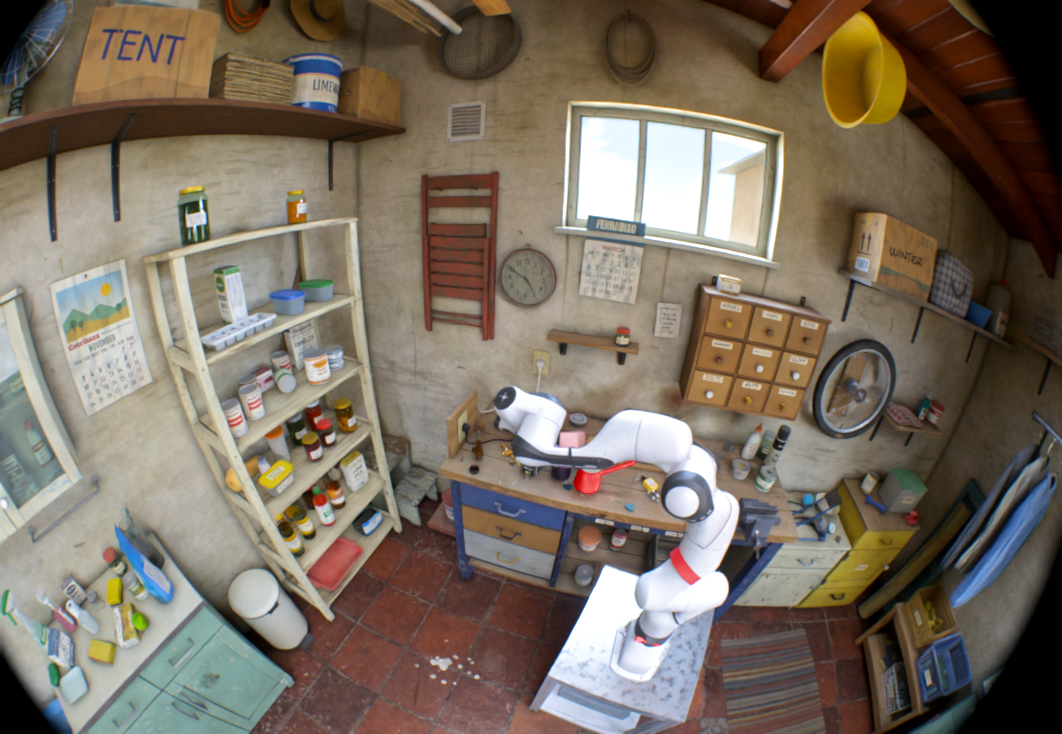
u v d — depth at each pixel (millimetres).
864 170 800
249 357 1227
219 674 601
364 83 1091
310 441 1288
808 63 714
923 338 887
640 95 1065
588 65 1073
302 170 1265
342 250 1651
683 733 815
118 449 661
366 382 1517
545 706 966
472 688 1125
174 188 737
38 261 320
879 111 360
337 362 1411
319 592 1381
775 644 1103
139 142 542
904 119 580
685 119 1113
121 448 673
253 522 1274
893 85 279
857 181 836
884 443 1133
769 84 841
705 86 955
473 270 1571
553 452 789
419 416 2090
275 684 839
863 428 1081
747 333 1128
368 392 1539
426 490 2045
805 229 1025
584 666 767
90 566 452
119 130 406
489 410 1699
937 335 836
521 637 1391
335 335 1729
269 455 1327
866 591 1149
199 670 531
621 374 1558
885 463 1155
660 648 726
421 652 1275
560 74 1125
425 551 1860
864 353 1055
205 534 1005
